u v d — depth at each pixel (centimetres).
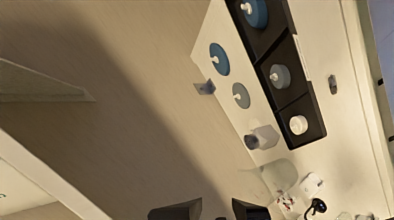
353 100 35.2
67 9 39.9
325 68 35.1
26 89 34.4
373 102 34.6
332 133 41.2
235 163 60.7
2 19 35.2
